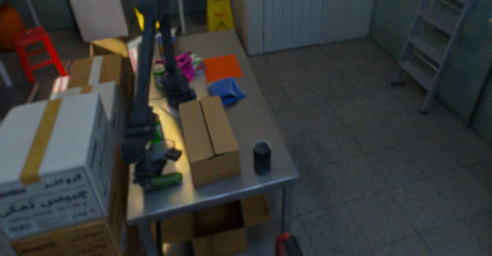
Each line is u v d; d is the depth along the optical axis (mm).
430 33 2898
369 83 3116
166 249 1646
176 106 1528
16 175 968
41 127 1130
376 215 2020
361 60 3442
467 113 2640
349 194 2141
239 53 1967
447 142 2501
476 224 1966
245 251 1621
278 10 3351
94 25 3646
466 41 2544
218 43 2067
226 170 1212
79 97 1262
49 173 983
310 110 2811
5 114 2645
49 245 1114
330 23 3609
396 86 3074
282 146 1366
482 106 2493
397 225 1966
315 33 3618
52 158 1020
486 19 2349
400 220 1992
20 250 1092
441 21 2556
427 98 2680
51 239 1103
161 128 1376
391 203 2085
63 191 1029
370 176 2254
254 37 3428
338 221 1990
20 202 1003
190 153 1172
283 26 3460
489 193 2137
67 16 3995
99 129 1208
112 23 3690
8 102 2767
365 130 2612
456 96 2723
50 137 1094
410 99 2919
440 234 1919
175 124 1478
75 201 1063
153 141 1369
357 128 2631
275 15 3370
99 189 1097
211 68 1836
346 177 2250
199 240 1497
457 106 2729
